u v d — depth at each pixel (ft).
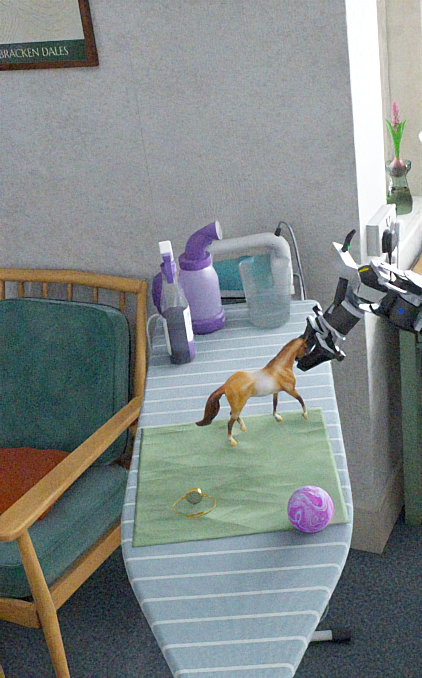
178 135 7.629
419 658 7.516
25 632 8.337
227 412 5.753
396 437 8.992
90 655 7.997
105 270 8.640
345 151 7.052
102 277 8.449
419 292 5.418
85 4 7.373
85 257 8.674
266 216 7.621
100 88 7.745
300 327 6.641
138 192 8.069
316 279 7.690
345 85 6.808
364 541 8.715
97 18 7.447
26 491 7.669
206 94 7.342
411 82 8.695
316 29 6.705
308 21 6.702
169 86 7.453
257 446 5.382
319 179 7.257
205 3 6.985
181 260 6.572
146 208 8.110
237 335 6.651
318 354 5.340
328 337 5.368
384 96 8.711
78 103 7.911
